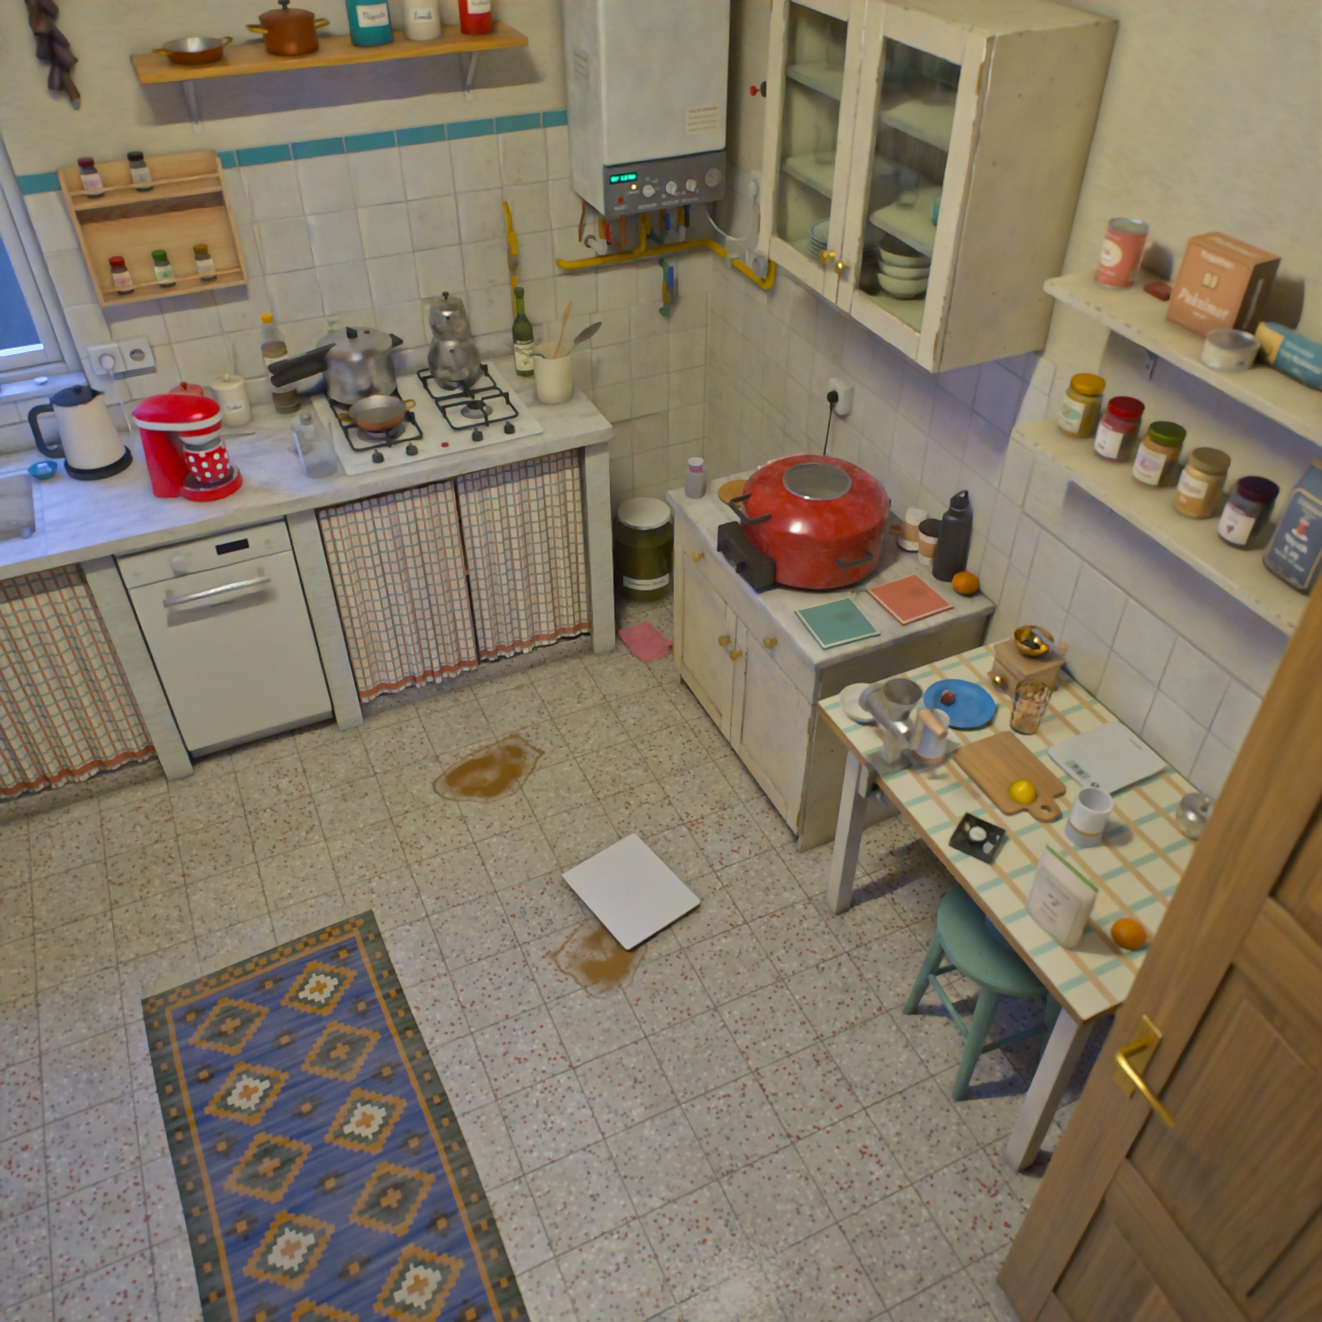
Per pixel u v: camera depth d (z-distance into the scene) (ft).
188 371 11.167
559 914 10.398
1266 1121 5.046
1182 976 5.312
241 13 9.634
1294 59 6.124
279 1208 8.357
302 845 11.005
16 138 9.465
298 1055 9.295
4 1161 8.629
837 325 10.942
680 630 12.138
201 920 10.328
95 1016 9.575
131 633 10.473
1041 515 9.012
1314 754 4.284
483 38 9.984
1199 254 6.461
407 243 11.360
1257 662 7.457
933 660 10.058
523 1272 8.045
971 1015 9.625
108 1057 9.289
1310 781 4.333
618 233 12.276
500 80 10.849
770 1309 7.865
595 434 11.241
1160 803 8.147
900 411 10.371
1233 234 6.754
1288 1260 5.166
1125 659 8.564
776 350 12.172
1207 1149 5.478
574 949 10.110
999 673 9.042
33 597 9.953
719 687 11.611
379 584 11.344
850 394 10.985
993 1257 8.134
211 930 10.245
